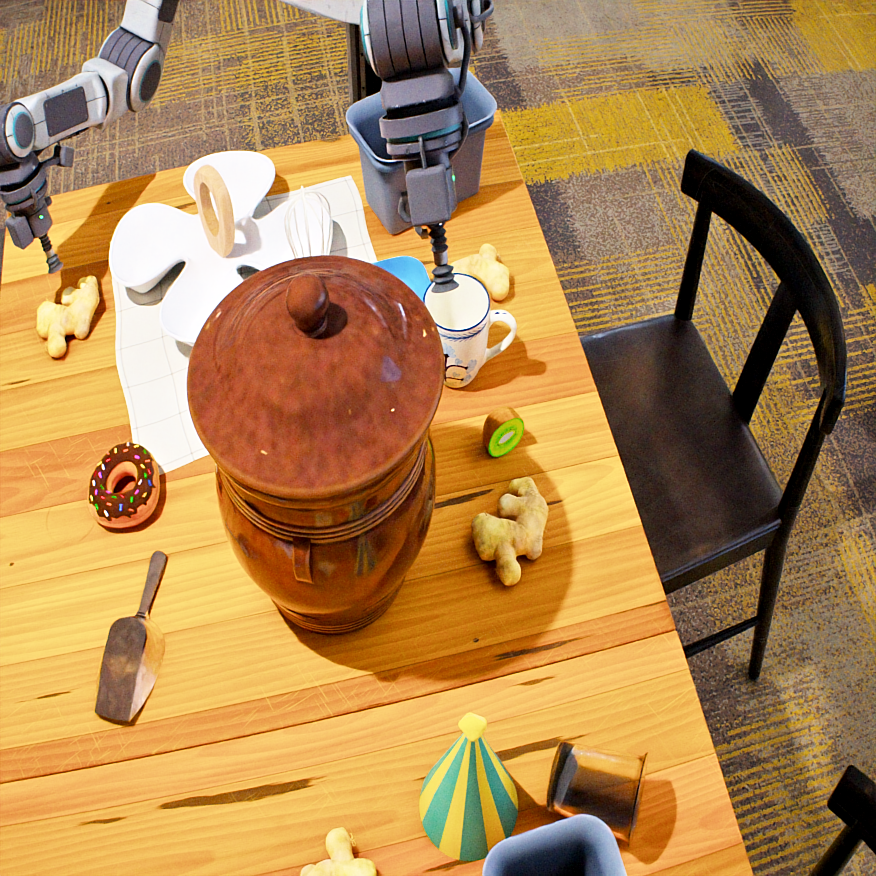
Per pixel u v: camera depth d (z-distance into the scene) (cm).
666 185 281.6
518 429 136.5
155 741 116.0
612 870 95.4
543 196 278.1
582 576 128.5
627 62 312.0
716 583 215.6
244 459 99.8
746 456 173.8
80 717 117.2
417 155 83.9
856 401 242.1
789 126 297.8
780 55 317.5
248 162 163.1
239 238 154.7
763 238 167.5
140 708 118.1
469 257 152.5
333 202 163.8
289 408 99.5
